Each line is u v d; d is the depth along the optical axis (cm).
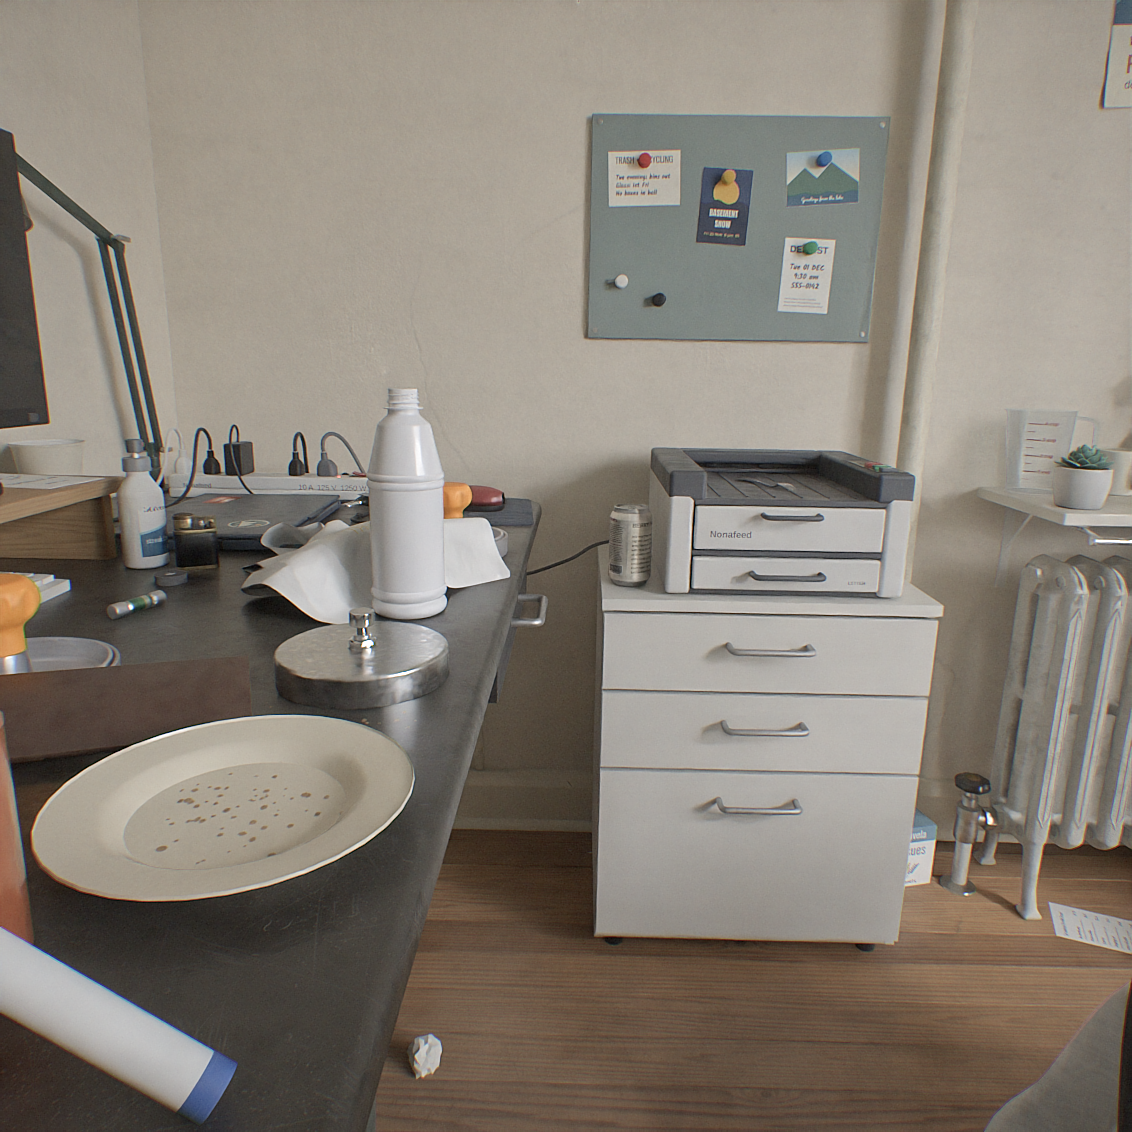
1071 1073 33.6
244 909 33.8
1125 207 145.8
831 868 130.8
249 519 104.9
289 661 55.4
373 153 146.0
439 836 40.1
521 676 168.8
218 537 96.1
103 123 131.9
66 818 37.3
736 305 149.8
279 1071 26.1
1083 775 142.1
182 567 87.2
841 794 127.8
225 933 32.3
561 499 160.0
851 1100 110.4
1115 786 142.6
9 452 111.8
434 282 151.0
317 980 30.0
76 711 47.5
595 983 130.5
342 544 75.3
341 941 32.0
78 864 33.9
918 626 121.2
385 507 69.5
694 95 142.9
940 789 171.3
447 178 146.8
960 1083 113.3
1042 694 145.7
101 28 130.9
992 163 144.5
